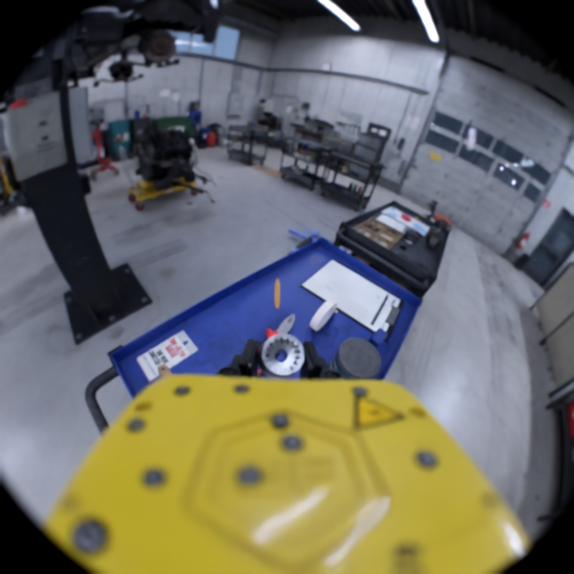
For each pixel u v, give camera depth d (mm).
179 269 1793
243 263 2020
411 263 867
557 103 1699
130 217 2256
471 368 1606
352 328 607
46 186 603
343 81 4724
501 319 2287
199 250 2035
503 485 819
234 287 600
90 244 972
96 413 283
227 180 3640
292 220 2869
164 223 2275
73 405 813
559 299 2039
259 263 2066
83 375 957
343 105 5161
